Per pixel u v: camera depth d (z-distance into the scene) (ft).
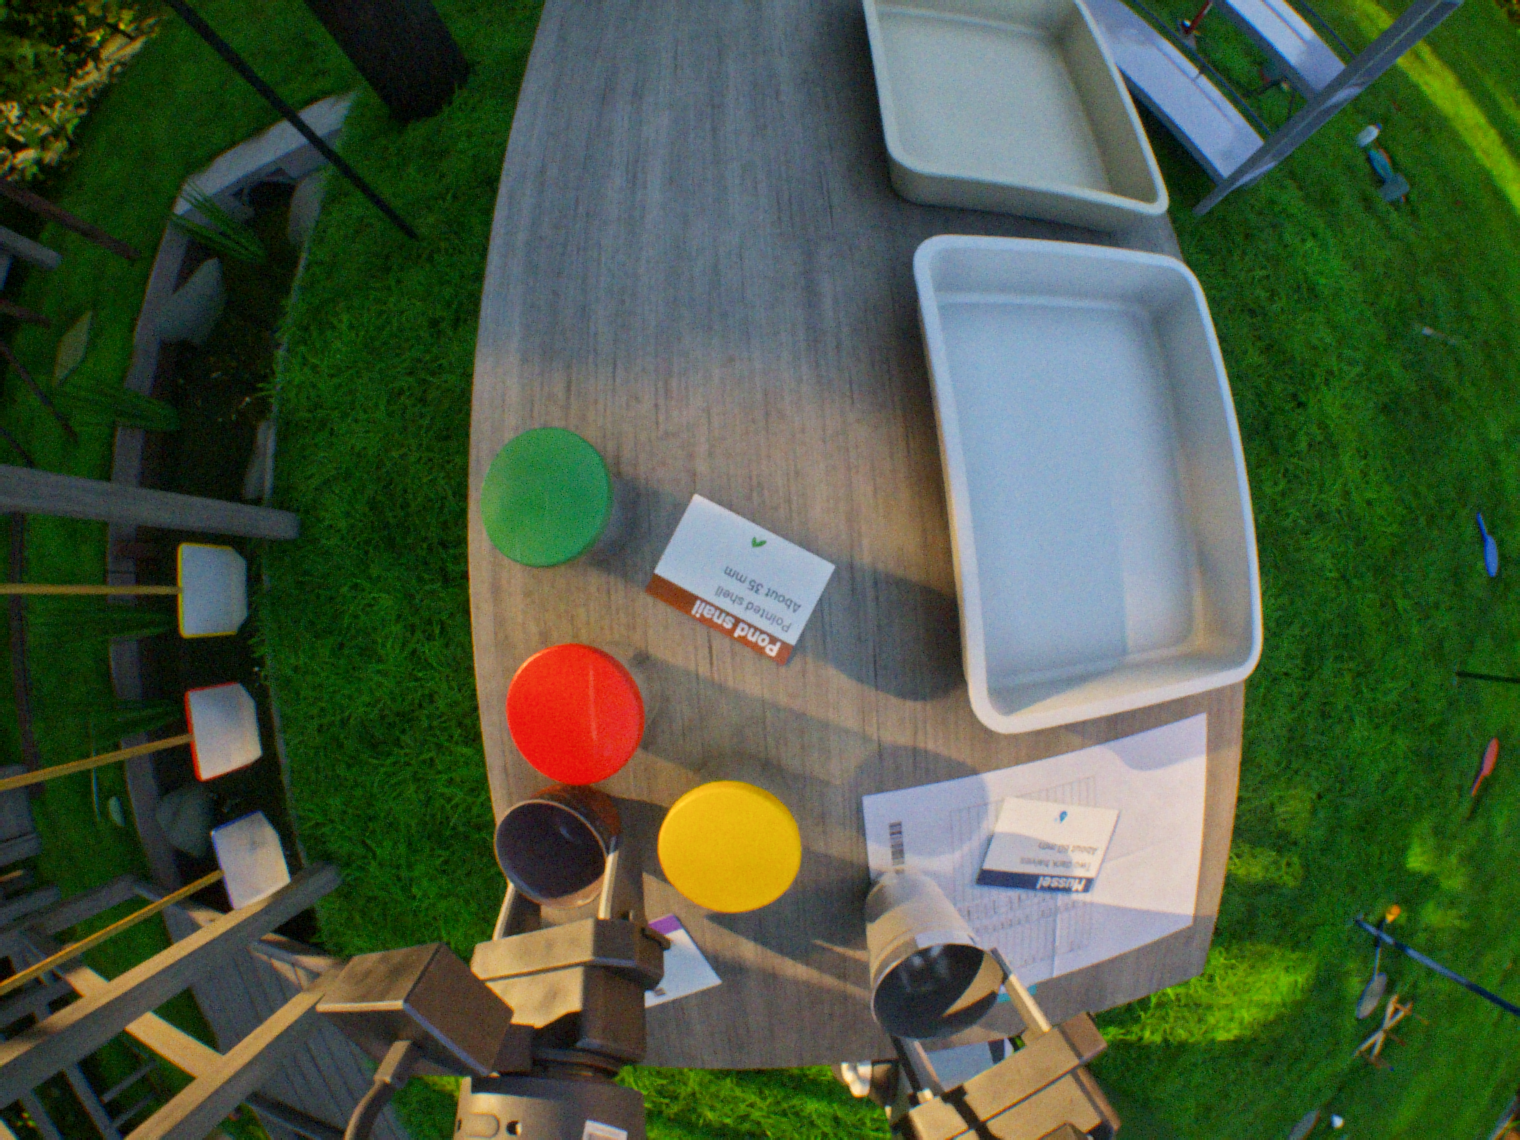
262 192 4.444
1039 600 1.099
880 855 1.089
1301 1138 3.253
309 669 3.475
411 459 3.537
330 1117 3.333
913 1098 0.653
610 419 1.126
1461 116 3.883
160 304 3.974
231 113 3.659
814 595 1.108
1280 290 3.578
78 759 3.414
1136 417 1.115
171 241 3.886
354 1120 0.273
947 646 1.108
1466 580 3.540
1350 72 1.579
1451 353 3.645
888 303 1.137
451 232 3.676
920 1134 0.561
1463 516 3.537
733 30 1.175
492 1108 0.428
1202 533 1.069
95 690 3.437
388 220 3.718
